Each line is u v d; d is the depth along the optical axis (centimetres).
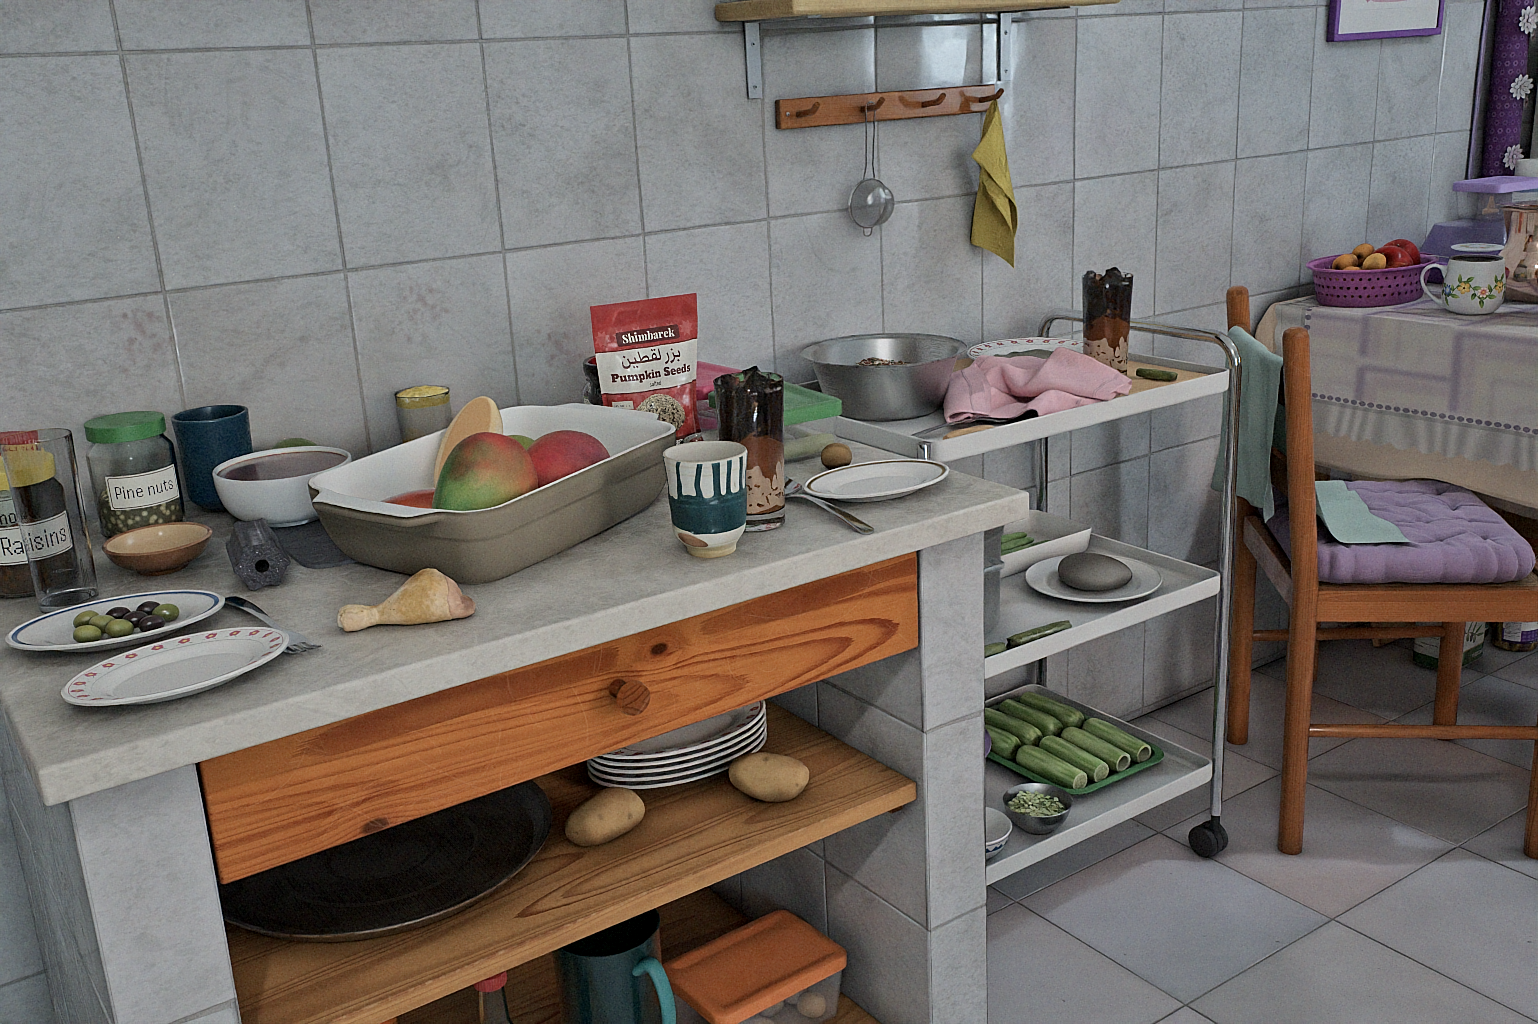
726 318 203.8
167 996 116.6
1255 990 197.1
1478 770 251.9
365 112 168.9
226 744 109.6
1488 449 241.4
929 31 213.5
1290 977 199.5
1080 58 231.9
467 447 136.4
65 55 150.5
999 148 216.7
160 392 162.6
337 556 143.2
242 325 166.1
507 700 128.8
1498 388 237.4
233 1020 120.4
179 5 155.4
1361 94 275.2
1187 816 241.4
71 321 155.9
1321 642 307.1
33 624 126.2
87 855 110.5
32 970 168.4
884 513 149.3
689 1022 181.8
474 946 136.8
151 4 153.9
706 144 195.9
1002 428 181.2
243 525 141.3
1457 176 299.2
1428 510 230.1
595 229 189.1
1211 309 263.8
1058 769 220.3
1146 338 255.4
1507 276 256.0
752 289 205.2
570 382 191.8
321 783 120.3
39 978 169.0
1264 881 222.1
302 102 164.7
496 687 127.9
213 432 156.5
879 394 193.6
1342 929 209.5
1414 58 282.2
